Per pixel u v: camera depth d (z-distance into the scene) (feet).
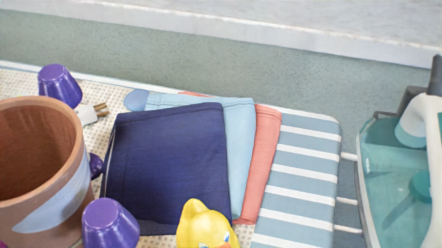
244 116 1.894
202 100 2.000
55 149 1.321
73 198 1.124
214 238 1.331
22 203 0.986
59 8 2.209
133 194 1.719
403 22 1.813
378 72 2.028
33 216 1.044
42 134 1.286
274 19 1.966
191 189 1.689
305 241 1.615
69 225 1.182
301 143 1.926
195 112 1.888
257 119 1.962
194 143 1.806
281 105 2.343
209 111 1.880
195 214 1.526
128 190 1.732
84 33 2.323
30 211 1.025
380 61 1.981
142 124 1.924
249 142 1.824
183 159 1.769
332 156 1.875
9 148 1.279
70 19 2.275
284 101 2.317
